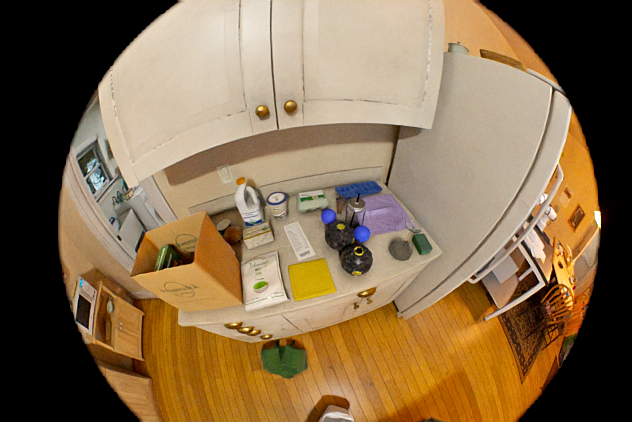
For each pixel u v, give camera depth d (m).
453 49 0.277
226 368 0.884
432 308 1.289
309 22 0.186
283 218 0.806
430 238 0.725
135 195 1.023
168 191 0.618
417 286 0.947
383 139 0.866
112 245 0.541
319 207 0.846
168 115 0.228
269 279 0.555
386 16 0.175
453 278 0.644
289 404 0.745
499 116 0.249
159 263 0.342
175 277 0.301
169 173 0.561
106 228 0.476
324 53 0.269
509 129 0.235
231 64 0.220
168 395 0.422
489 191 0.398
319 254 0.673
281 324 0.718
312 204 0.800
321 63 0.291
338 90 0.365
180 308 0.422
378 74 0.341
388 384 0.858
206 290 0.381
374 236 0.737
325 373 0.961
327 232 0.644
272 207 0.738
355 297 0.708
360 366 0.996
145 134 0.215
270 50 0.226
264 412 0.655
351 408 0.731
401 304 1.172
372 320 1.271
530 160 0.201
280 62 0.261
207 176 0.682
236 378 0.839
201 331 1.072
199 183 0.686
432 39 0.226
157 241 0.394
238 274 0.562
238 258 0.648
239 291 0.522
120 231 0.798
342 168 0.939
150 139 0.237
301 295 0.548
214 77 0.225
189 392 0.576
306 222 0.794
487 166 0.378
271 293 0.516
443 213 0.658
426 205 0.759
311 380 0.915
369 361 1.021
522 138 0.201
